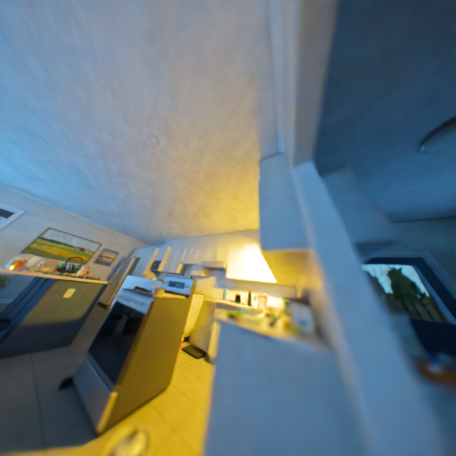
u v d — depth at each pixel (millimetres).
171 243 4532
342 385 427
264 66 884
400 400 288
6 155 2057
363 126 1086
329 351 468
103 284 2057
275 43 786
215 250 3278
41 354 1426
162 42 859
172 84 1033
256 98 1032
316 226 596
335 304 423
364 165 1365
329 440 386
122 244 4942
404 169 1341
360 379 326
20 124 1542
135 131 1410
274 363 532
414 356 634
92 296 1925
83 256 3932
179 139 1416
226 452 466
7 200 2927
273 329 660
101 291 2025
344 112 1027
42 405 922
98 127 1433
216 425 515
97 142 1602
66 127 1489
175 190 2196
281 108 1031
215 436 500
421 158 1229
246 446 452
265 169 1359
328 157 1348
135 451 590
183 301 1540
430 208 1730
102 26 839
